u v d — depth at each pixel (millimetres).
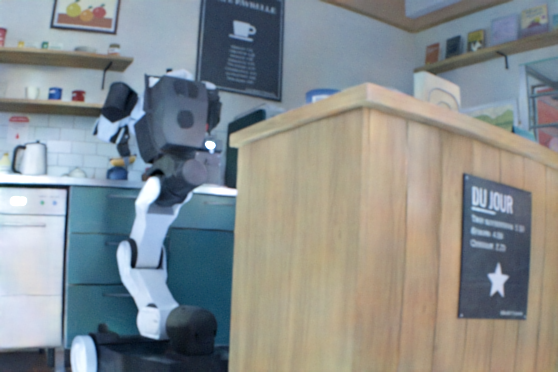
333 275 1293
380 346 1268
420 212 1272
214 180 3224
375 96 1128
